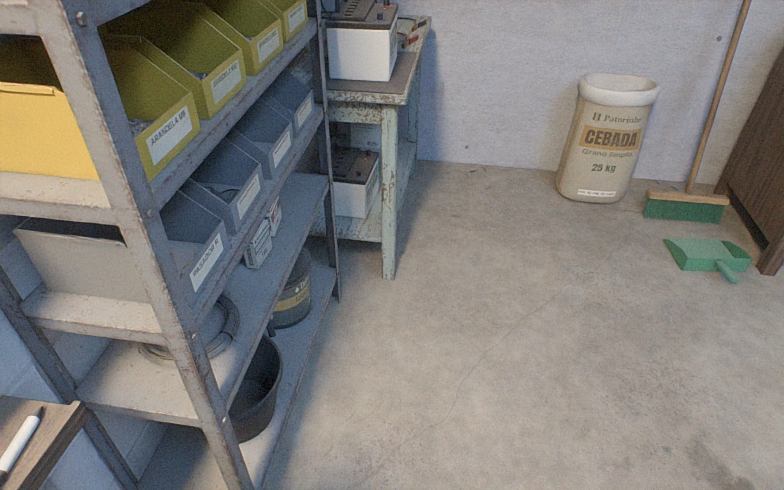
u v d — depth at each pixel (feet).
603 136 6.749
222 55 2.801
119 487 3.609
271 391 3.714
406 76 4.890
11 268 2.519
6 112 1.929
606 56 6.940
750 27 6.457
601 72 6.831
